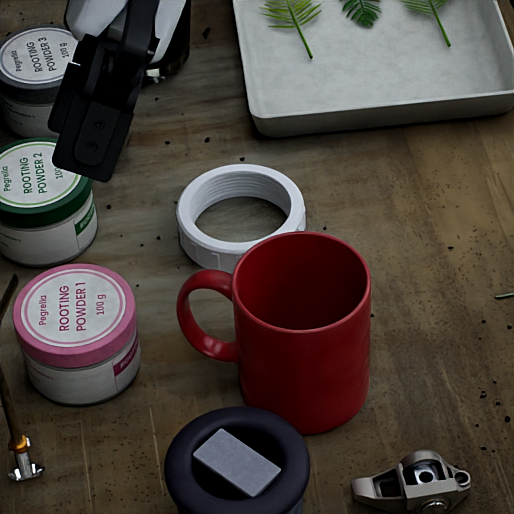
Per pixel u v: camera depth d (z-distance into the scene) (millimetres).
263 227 1048
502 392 941
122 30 776
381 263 1020
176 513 890
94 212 1038
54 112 854
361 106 1085
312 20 1198
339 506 889
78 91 853
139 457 919
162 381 959
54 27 1121
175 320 993
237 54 1178
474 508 883
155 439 928
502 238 1031
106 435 931
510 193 1060
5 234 1012
